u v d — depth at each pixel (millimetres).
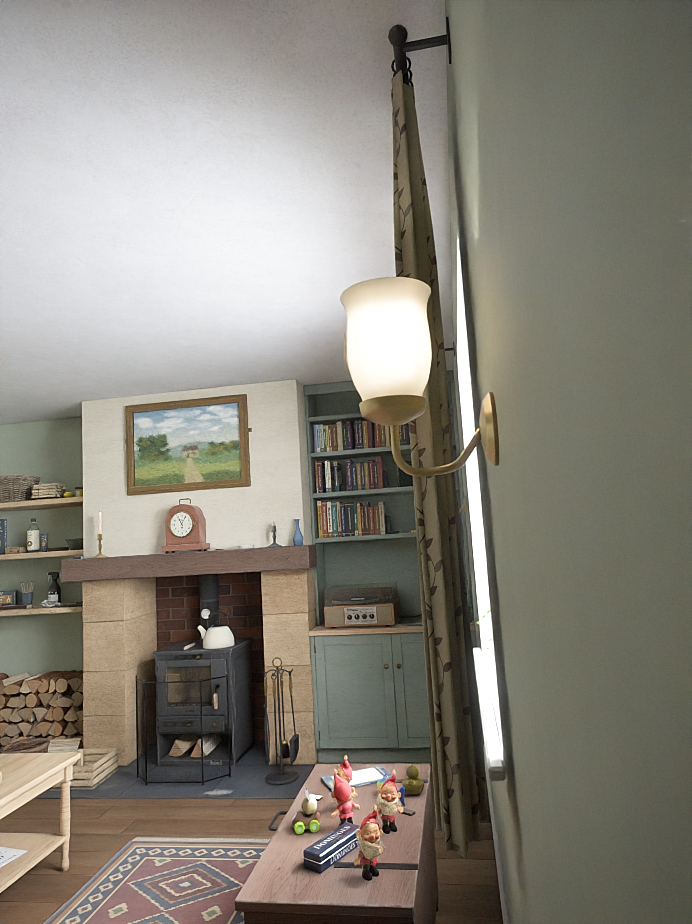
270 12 1219
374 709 3687
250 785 3448
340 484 4154
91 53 1294
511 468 599
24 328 2818
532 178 343
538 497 422
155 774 3710
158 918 2278
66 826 2697
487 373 829
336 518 4062
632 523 201
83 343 3065
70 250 2119
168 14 1211
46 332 2885
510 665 851
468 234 1021
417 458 1087
